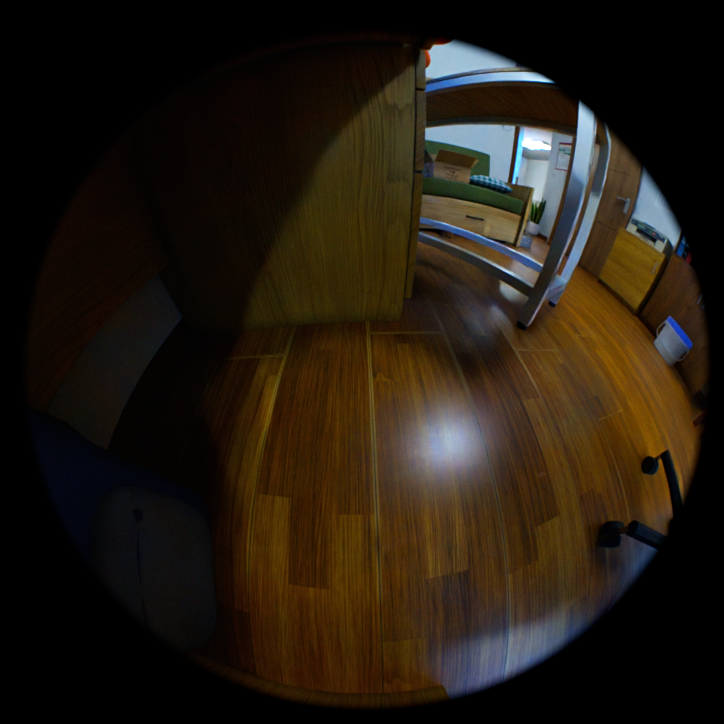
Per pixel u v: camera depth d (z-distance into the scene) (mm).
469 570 178
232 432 330
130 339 286
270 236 336
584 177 139
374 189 279
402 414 355
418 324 517
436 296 613
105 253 137
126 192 120
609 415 299
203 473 272
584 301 718
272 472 287
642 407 283
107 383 219
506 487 254
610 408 310
